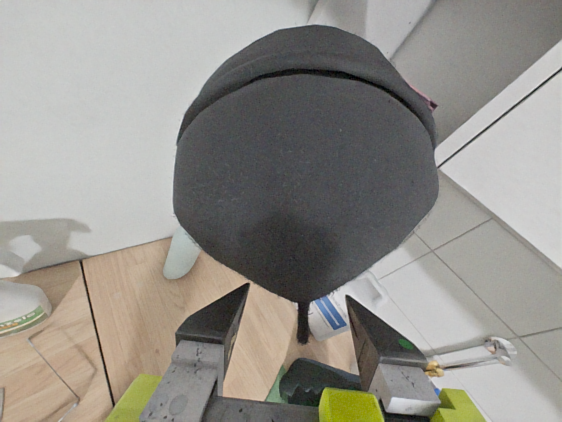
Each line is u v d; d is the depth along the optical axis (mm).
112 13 185
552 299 384
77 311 351
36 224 296
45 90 197
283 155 94
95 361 324
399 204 111
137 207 393
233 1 233
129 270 437
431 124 137
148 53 224
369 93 104
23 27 162
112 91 230
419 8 396
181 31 226
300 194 98
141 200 385
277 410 77
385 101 106
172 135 319
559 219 170
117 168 306
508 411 451
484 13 367
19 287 262
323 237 110
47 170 252
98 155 275
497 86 371
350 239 114
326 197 99
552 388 400
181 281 482
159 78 249
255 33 275
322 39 125
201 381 80
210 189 109
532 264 395
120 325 370
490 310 448
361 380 107
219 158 102
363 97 102
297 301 136
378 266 605
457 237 470
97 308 368
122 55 212
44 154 237
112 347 345
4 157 217
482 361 438
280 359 486
